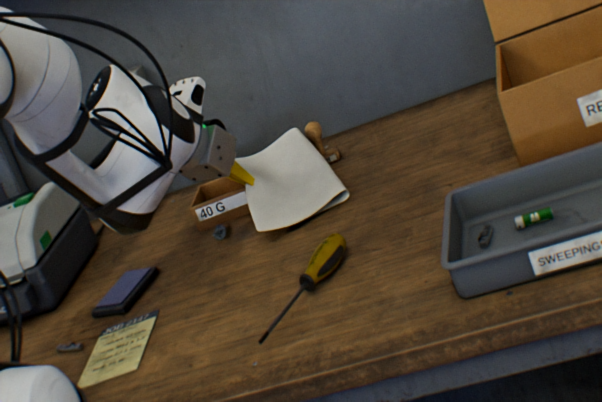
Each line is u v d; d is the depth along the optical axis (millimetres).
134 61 1924
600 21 1494
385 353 1138
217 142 1486
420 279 1249
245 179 1570
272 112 1892
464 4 1740
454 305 1162
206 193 1795
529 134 1373
